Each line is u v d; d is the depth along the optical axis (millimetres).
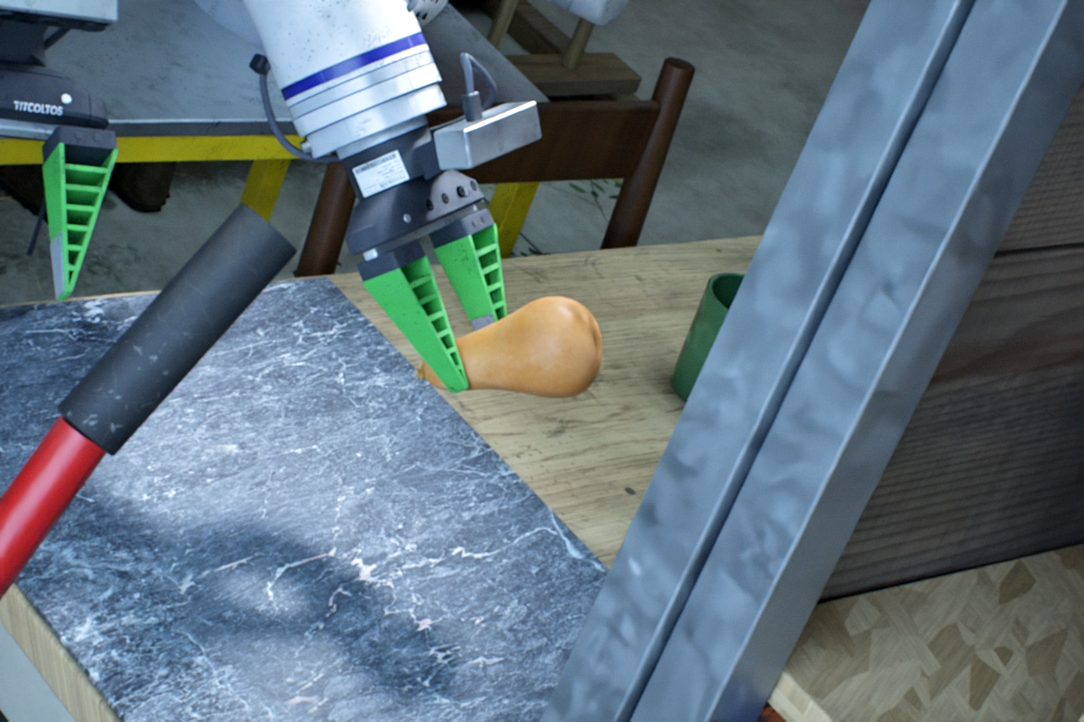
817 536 1254
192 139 2286
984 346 1337
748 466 1267
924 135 1170
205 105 2301
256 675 1744
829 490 1235
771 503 1254
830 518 1251
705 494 1277
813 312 1221
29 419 1887
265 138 2333
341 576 1863
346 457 1984
